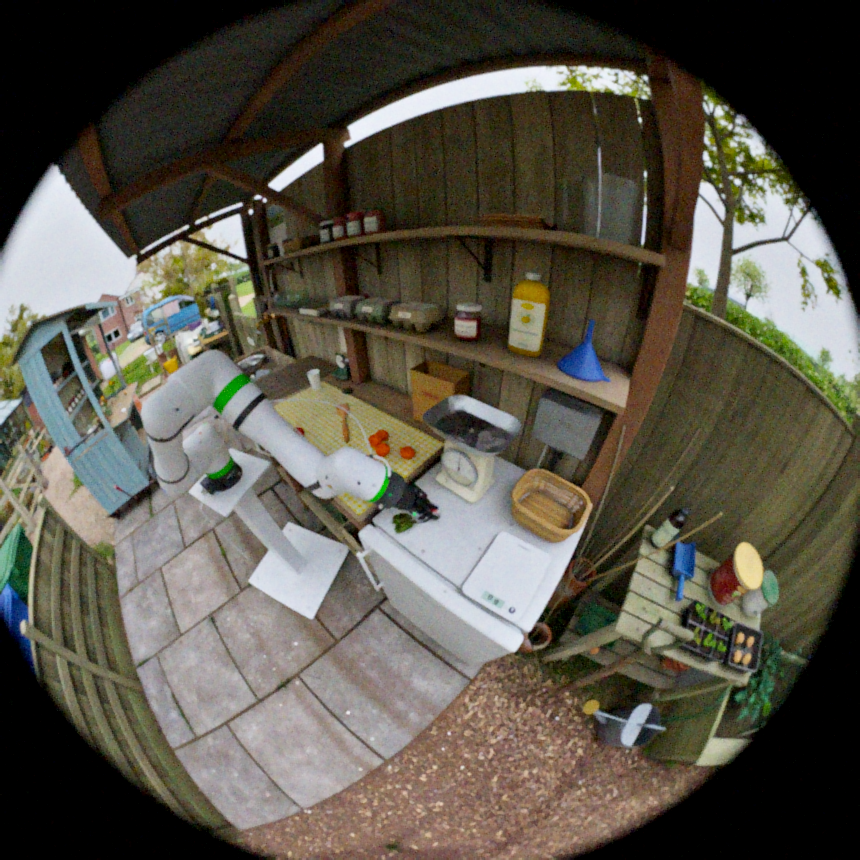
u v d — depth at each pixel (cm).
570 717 69.1
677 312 37.5
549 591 58.2
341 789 43.8
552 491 84.1
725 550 55.0
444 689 92.6
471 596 58.4
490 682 93.3
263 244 143.5
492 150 46.6
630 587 58.9
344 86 33.5
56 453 245.6
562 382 51.4
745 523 46.5
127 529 150.3
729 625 30.0
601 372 52.1
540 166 42.8
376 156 66.9
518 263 64.7
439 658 107.2
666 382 58.8
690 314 44.3
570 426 71.2
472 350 64.7
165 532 156.5
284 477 181.3
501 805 33.1
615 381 51.9
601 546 105.2
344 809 32.6
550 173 42.7
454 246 74.1
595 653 75.5
